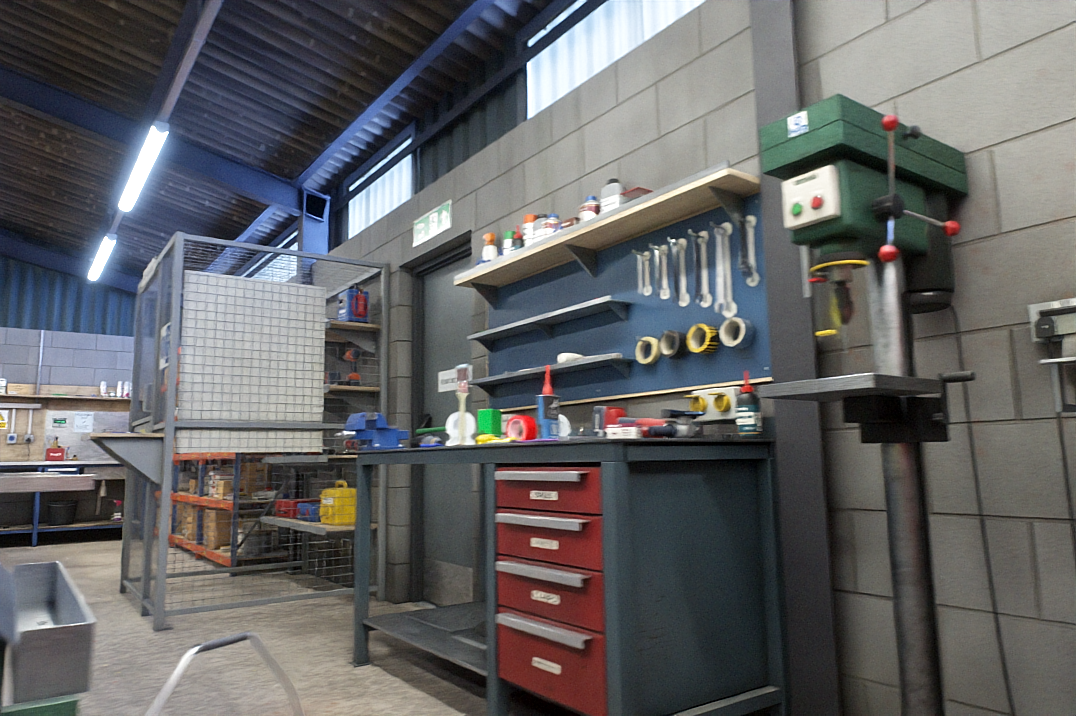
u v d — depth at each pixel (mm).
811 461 2053
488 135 4271
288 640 3501
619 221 2670
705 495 2094
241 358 4182
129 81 5196
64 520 8163
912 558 1626
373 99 4969
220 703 2591
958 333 1820
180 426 3925
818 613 2004
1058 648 1633
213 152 5663
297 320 4395
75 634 1420
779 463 2138
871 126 1603
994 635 1739
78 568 6120
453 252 4260
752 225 2374
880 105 2066
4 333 8521
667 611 1955
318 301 4485
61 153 6541
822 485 2021
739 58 2494
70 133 6106
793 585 2073
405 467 4498
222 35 4560
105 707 2569
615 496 1834
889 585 1952
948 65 1919
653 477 1985
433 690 2699
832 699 1954
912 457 1656
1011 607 1714
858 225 1572
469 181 3966
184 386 3991
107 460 8944
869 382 1425
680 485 2041
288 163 6072
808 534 2046
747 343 2333
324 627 3766
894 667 1926
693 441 2007
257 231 7615
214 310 4128
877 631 1970
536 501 2106
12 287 8807
